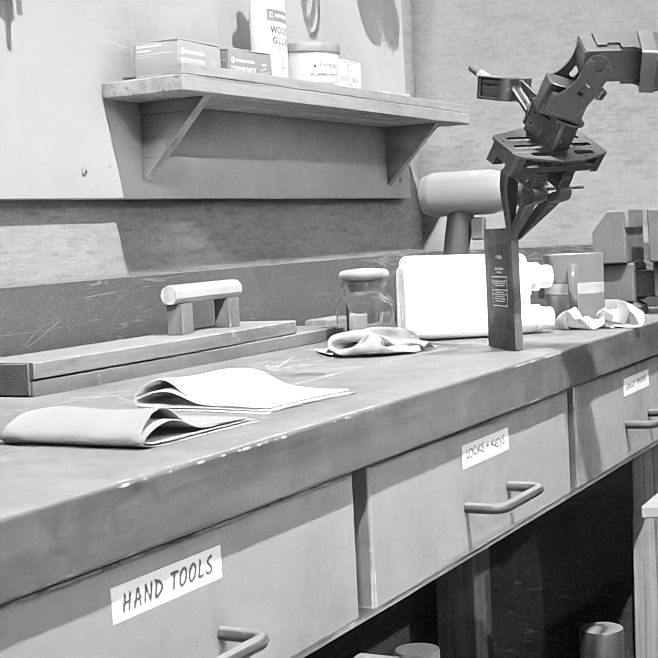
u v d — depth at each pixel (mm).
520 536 2331
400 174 2250
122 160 1588
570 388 1581
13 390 1298
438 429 1199
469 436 1298
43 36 1464
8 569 711
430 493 1218
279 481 958
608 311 1761
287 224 1960
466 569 2223
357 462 1063
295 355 1609
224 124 1781
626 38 1376
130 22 1602
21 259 1459
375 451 1091
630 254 1975
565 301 1851
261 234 1897
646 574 2085
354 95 1865
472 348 1573
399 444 1130
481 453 1323
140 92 1529
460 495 1277
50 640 761
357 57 2118
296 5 1951
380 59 2190
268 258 1913
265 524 968
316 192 1998
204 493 875
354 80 1969
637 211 1989
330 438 1025
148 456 892
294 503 1005
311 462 999
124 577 823
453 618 2241
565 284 1849
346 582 1075
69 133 1502
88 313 1550
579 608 2294
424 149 2353
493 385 1315
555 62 2233
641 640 2097
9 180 1416
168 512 840
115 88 1544
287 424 1012
